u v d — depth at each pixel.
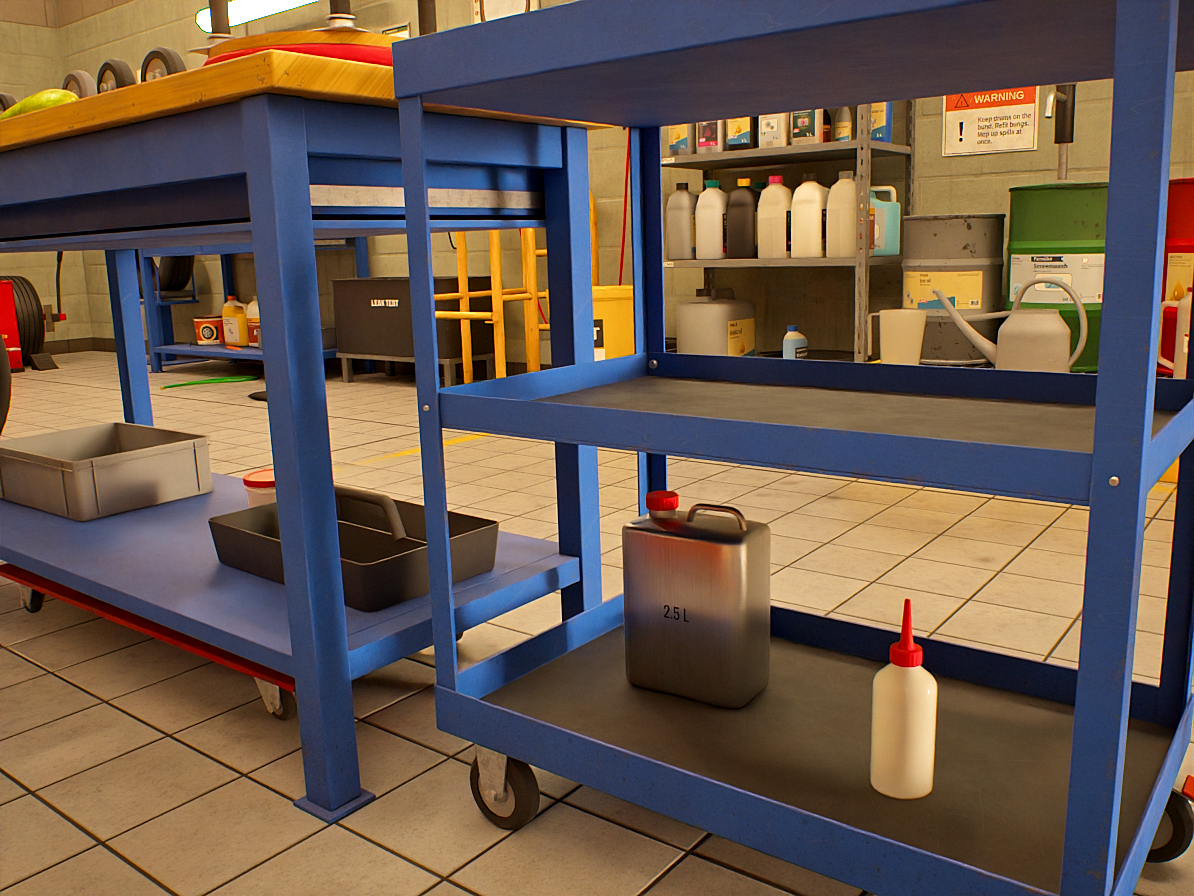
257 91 1.065
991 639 1.718
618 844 1.162
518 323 5.130
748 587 1.160
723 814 0.938
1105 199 3.004
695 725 1.145
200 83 1.122
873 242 3.643
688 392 1.269
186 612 1.393
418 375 1.098
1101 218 3.015
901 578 2.044
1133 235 0.651
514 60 0.936
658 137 1.369
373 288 5.124
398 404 4.601
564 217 1.496
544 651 1.325
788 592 1.985
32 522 1.903
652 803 0.991
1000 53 0.875
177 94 1.154
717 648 1.169
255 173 1.103
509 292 4.823
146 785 1.319
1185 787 1.046
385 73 1.157
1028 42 0.826
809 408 1.121
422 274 1.067
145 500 1.987
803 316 4.156
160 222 1.362
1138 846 0.829
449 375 4.927
